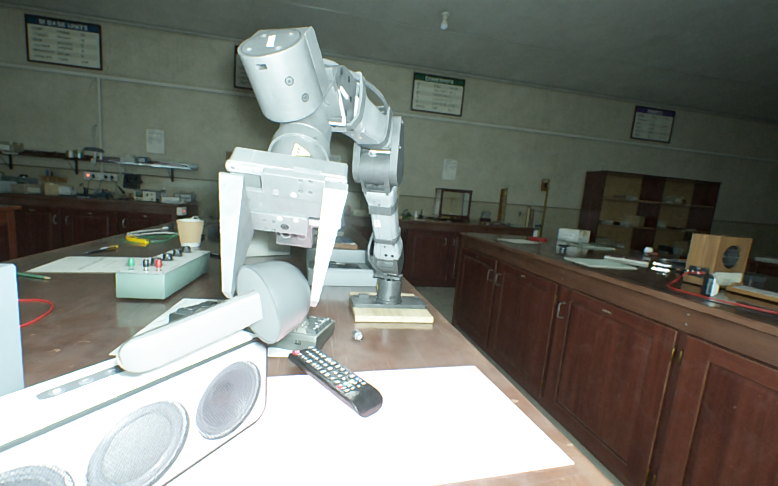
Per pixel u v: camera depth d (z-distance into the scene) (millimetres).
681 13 3075
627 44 3717
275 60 283
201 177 4550
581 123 5408
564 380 1778
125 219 3791
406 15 3481
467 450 396
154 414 300
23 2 3852
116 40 4152
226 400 361
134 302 779
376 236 755
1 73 4001
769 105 5269
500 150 5236
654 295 1334
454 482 353
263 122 4583
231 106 4485
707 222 5728
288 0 3375
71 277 923
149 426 297
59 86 4120
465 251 2999
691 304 1204
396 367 579
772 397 987
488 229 4545
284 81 296
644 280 1519
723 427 1097
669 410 1283
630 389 1416
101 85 4194
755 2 2841
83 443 251
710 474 1125
